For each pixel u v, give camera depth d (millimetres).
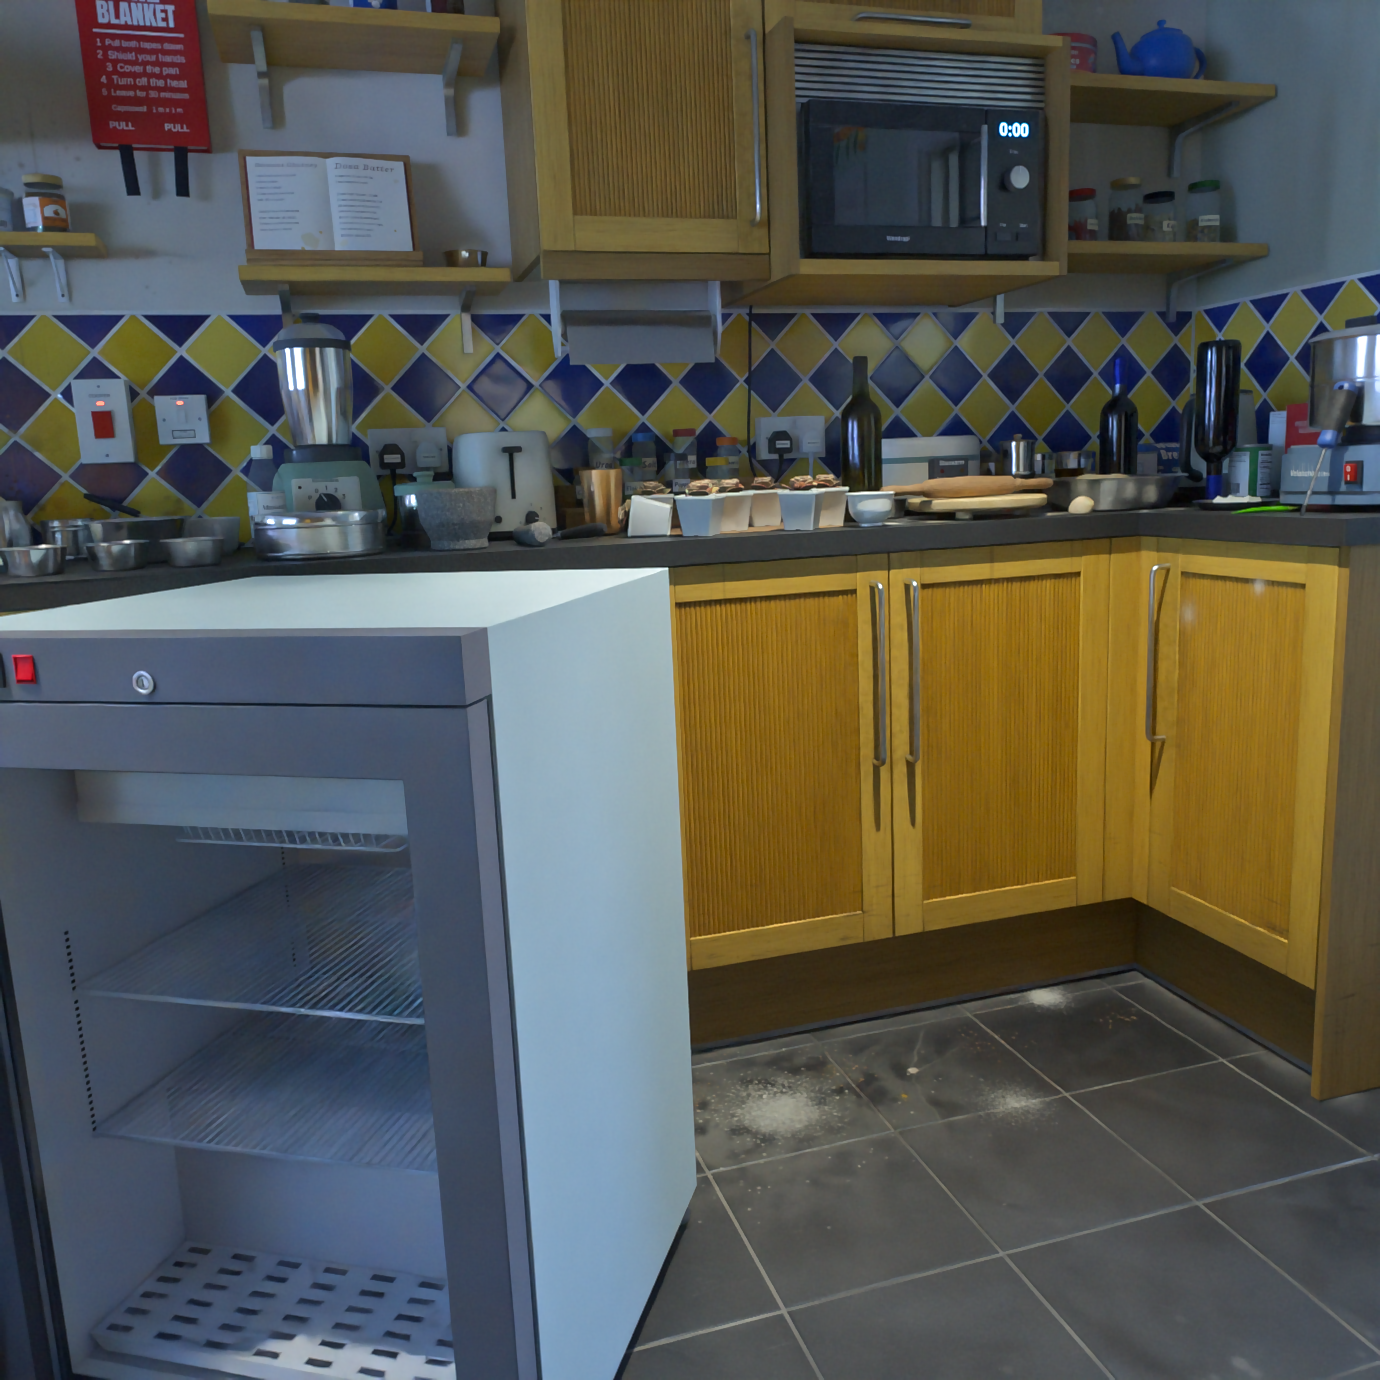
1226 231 2676
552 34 1962
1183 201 2735
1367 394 1787
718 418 2482
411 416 2299
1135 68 2482
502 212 2297
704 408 2470
